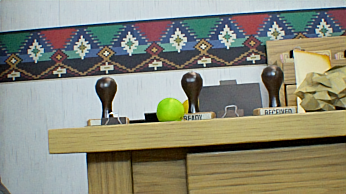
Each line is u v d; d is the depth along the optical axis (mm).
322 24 1231
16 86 1261
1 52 1271
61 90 1253
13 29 1274
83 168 1233
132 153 607
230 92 897
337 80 593
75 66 1256
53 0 1275
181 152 604
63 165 1237
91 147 574
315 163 577
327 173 575
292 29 1234
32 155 1243
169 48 1247
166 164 604
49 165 1239
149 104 1238
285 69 1069
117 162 601
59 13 1271
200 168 584
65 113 1248
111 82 731
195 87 730
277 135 564
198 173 584
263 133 565
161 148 606
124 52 1252
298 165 578
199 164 585
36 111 1252
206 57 1240
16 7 1279
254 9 1243
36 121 1250
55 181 1235
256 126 566
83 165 1234
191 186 583
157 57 1247
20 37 1271
